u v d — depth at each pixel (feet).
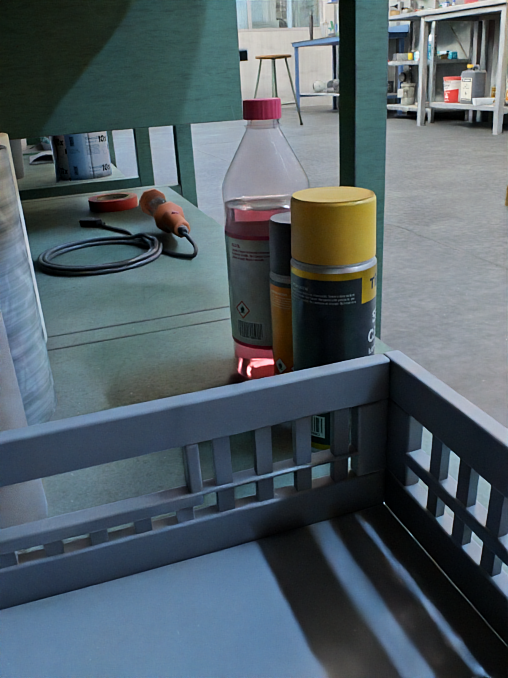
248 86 27.350
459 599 1.104
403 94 19.028
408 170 9.611
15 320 1.652
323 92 23.956
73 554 1.148
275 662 1.004
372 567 1.190
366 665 0.990
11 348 1.651
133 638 1.061
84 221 4.257
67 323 2.590
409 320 3.969
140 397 1.958
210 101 3.962
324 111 24.241
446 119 18.367
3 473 1.039
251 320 1.920
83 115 3.737
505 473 0.946
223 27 3.819
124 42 3.662
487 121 17.051
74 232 4.155
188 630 1.073
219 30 3.818
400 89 19.050
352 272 1.413
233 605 1.121
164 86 3.833
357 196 1.396
